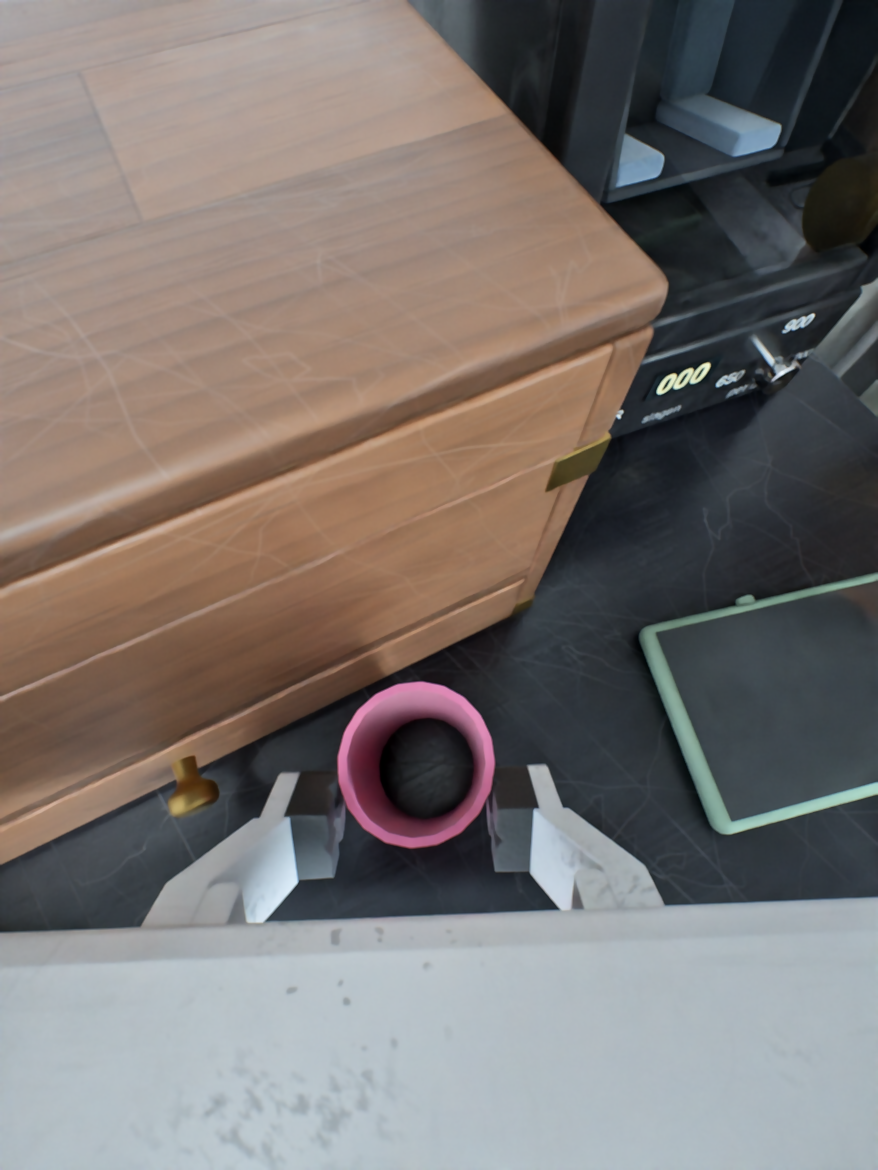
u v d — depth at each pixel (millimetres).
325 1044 58
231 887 87
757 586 200
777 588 199
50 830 151
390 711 143
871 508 213
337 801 117
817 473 219
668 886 161
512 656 189
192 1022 60
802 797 162
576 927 72
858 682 176
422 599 130
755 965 66
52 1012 61
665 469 220
